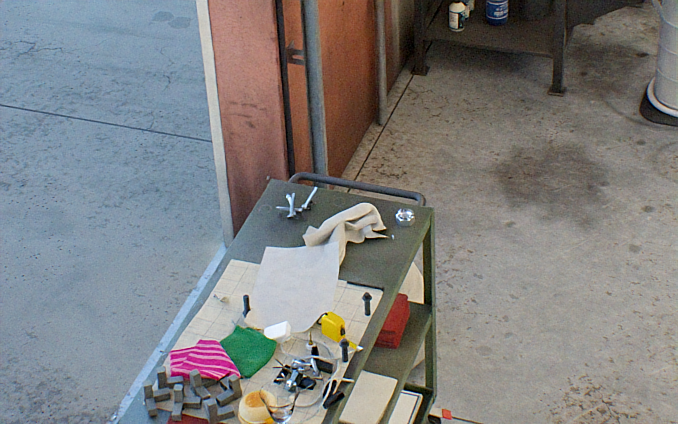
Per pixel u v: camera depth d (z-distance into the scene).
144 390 3.653
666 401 4.809
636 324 5.103
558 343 5.044
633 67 6.400
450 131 6.086
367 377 4.230
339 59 5.616
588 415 4.774
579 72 6.392
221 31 4.984
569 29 6.321
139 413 3.665
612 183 5.747
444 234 5.546
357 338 3.835
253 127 5.175
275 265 4.089
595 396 4.839
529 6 6.369
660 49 5.989
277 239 4.183
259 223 4.247
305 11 4.920
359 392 4.183
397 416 4.601
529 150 5.950
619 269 5.337
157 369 3.692
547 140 5.999
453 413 4.807
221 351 3.787
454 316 5.178
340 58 5.625
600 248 5.436
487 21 6.385
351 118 5.884
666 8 5.861
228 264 4.106
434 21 6.437
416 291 4.820
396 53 6.359
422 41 6.354
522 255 5.425
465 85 6.358
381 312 3.913
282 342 3.790
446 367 4.977
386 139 6.064
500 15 6.337
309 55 5.017
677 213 5.578
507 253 5.438
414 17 6.299
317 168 5.290
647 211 5.597
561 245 5.460
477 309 5.201
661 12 5.931
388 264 4.070
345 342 3.727
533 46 6.228
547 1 6.378
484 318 5.162
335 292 3.985
